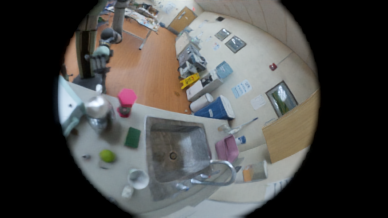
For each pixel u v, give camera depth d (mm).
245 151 1206
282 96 987
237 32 2015
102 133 253
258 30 1480
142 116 456
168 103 1848
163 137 643
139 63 1806
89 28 293
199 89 2109
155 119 505
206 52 2875
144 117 462
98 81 765
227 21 2421
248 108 1474
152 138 576
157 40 3074
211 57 2624
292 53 836
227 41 2228
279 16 579
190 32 4486
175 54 3457
